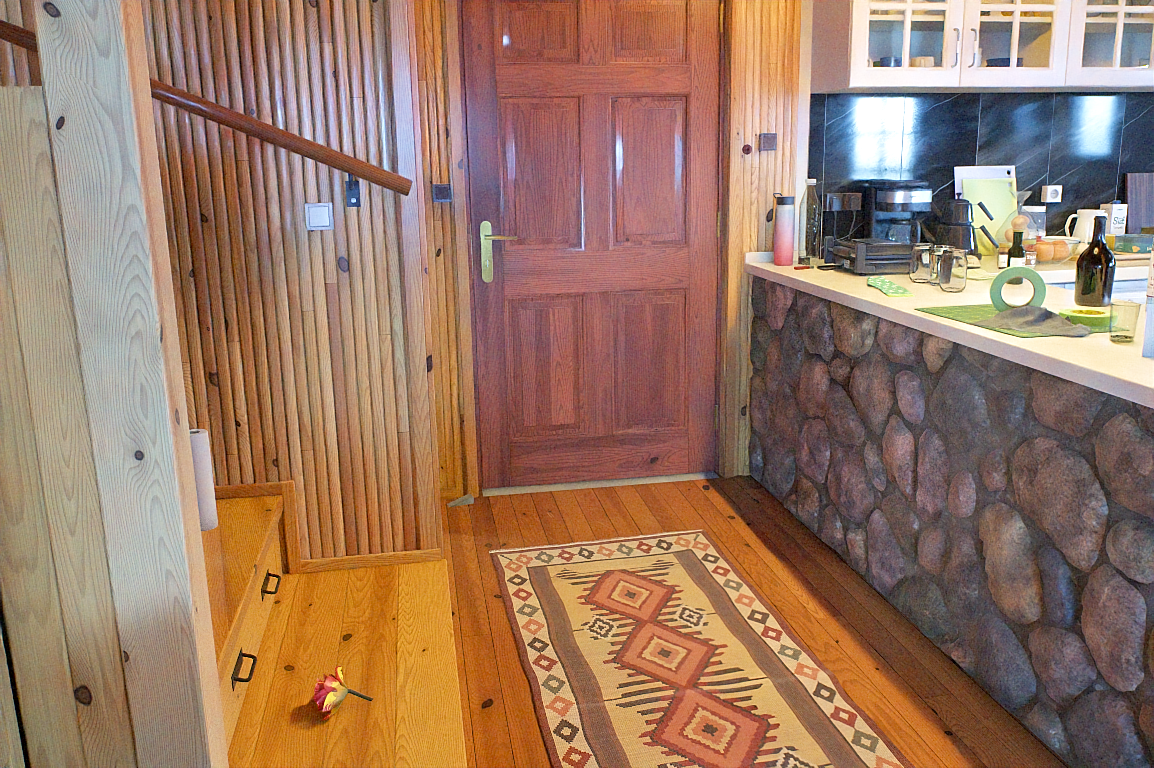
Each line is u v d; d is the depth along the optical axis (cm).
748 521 350.7
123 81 124.7
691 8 360.9
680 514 358.9
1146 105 396.5
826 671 246.8
